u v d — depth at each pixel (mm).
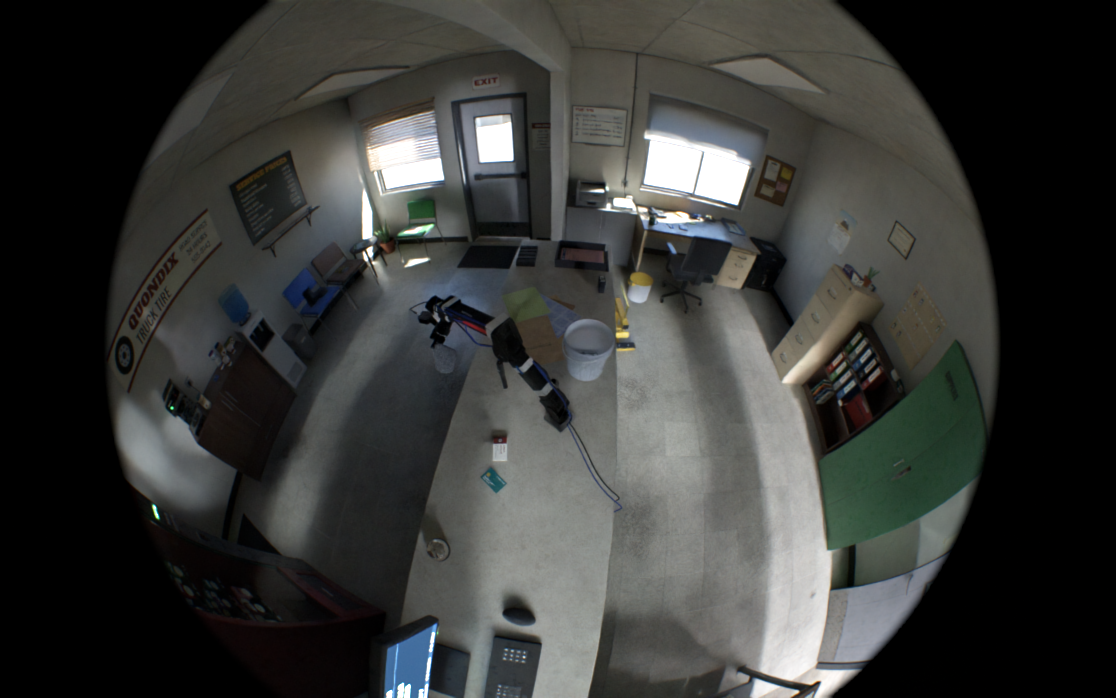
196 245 806
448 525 766
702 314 2903
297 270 2310
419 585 611
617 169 2855
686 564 1348
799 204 2367
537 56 940
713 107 1928
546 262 1721
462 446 960
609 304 1460
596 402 1085
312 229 2395
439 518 779
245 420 1395
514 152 2952
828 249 1977
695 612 1090
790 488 1569
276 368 1904
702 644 892
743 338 2667
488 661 448
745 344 2610
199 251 864
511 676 404
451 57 1729
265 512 1278
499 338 780
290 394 2028
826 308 1624
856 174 1210
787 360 2182
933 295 553
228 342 1380
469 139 2823
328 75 877
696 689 594
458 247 3840
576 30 1165
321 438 1885
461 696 316
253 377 1536
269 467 1583
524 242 1897
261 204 1505
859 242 1455
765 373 2353
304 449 1787
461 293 3120
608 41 1404
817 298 1744
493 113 2542
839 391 1689
